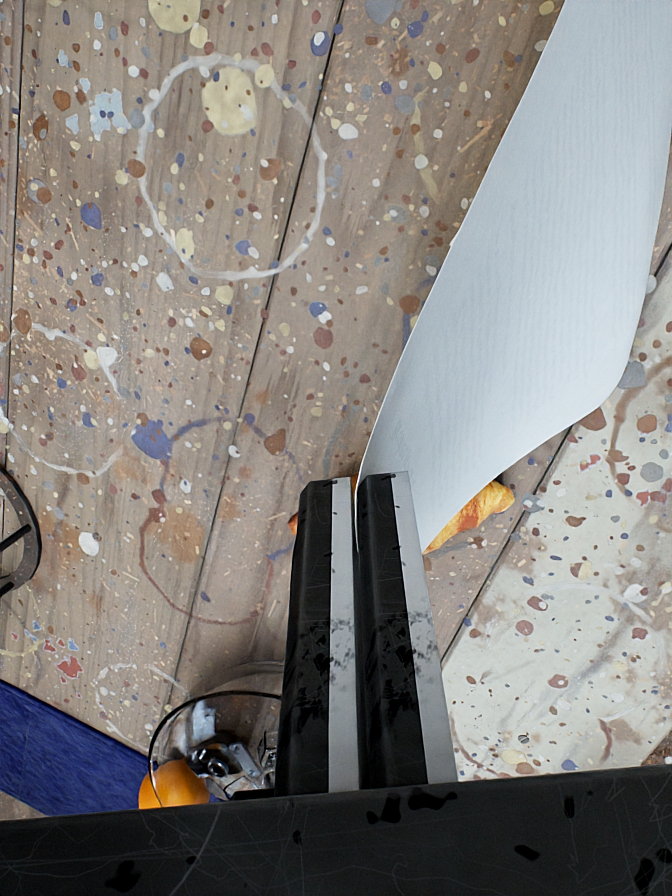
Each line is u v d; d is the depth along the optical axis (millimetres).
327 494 108
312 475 416
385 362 369
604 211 219
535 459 368
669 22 214
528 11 282
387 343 364
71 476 477
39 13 342
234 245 366
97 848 52
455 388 175
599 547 380
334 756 68
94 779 634
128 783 620
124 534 487
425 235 333
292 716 72
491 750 472
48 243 399
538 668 430
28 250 405
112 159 365
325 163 333
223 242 367
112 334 414
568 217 196
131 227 379
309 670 77
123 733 595
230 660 512
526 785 52
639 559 376
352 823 51
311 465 413
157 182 363
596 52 167
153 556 488
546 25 282
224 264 372
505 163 132
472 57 295
